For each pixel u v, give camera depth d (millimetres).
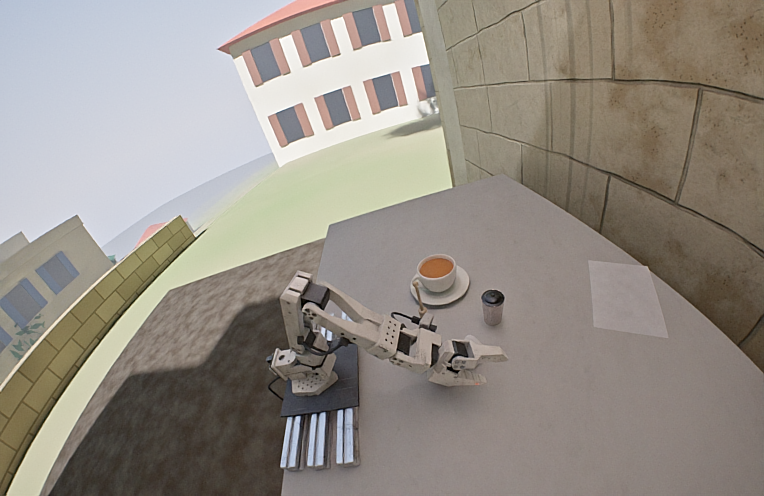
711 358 252
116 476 900
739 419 166
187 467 961
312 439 358
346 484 312
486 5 868
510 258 625
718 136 285
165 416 1262
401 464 322
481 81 1222
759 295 252
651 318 359
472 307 536
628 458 221
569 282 501
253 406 1236
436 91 2030
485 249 685
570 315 437
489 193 957
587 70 563
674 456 191
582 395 316
